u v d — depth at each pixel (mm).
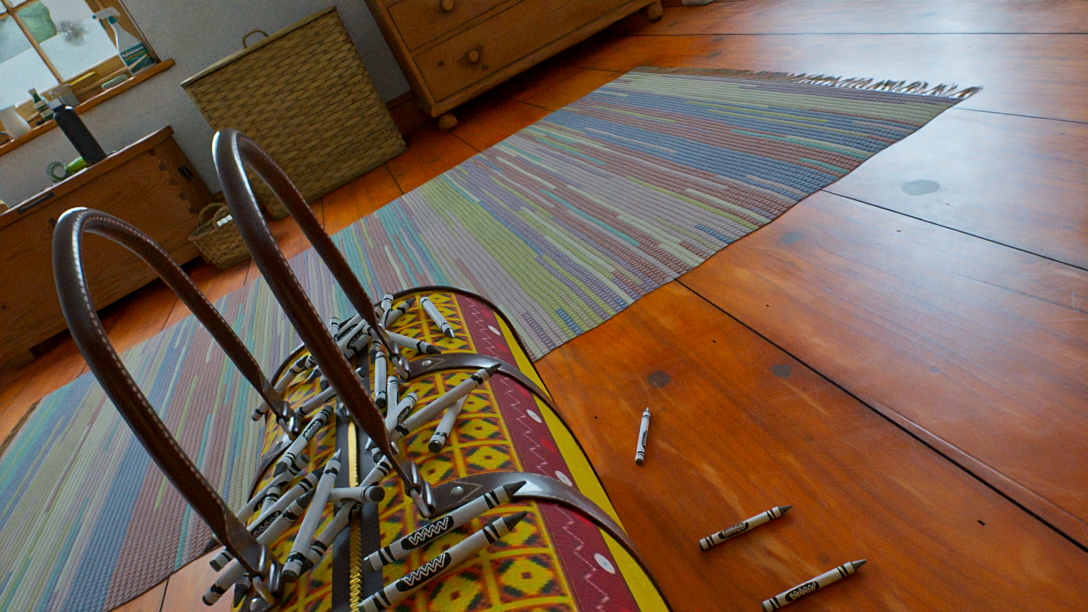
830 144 1290
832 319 881
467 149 2534
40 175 2963
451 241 1741
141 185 2653
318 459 514
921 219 981
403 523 410
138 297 2853
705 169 1442
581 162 1827
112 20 2885
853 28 1823
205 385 1632
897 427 699
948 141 1128
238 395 1493
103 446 1583
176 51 2980
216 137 392
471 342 618
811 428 746
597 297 1180
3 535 1404
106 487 1386
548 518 402
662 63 2377
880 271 921
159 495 1256
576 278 1273
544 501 417
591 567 373
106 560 1140
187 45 2986
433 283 1554
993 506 586
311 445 537
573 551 380
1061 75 1150
